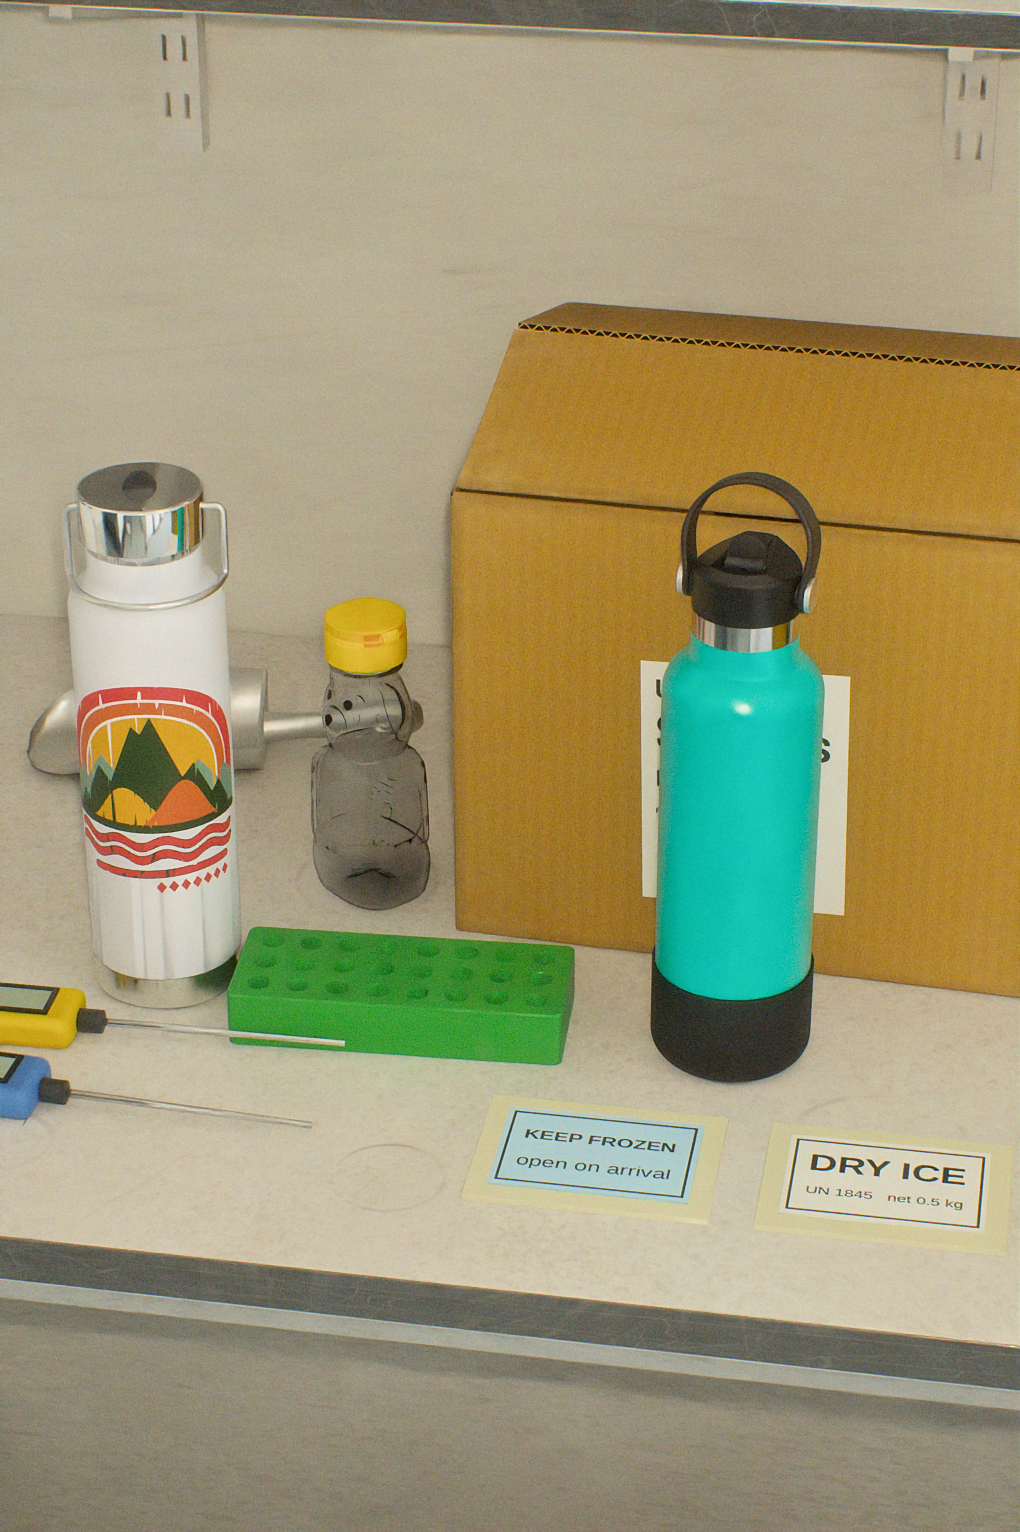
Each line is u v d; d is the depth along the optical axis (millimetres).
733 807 1450
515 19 1497
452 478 1881
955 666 1514
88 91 1808
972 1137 1488
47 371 1894
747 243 1783
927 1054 1548
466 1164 1470
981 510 1490
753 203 1771
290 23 1769
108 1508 2279
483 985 1550
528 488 1523
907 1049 1552
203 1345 2194
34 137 1826
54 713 1824
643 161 1771
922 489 1504
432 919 1658
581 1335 1394
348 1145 1484
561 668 1561
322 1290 1407
